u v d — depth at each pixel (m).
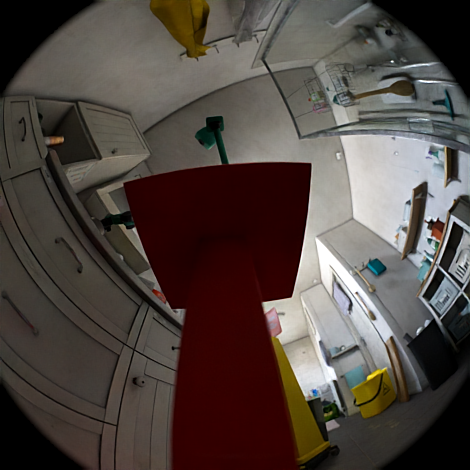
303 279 2.780
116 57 0.283
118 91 0.554
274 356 0.127
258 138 1.626
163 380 0.339
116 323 0.321
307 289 2.933
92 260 0.331
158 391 0.301
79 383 0.133
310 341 3.922
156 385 0.312
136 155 0.888
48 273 0.187
